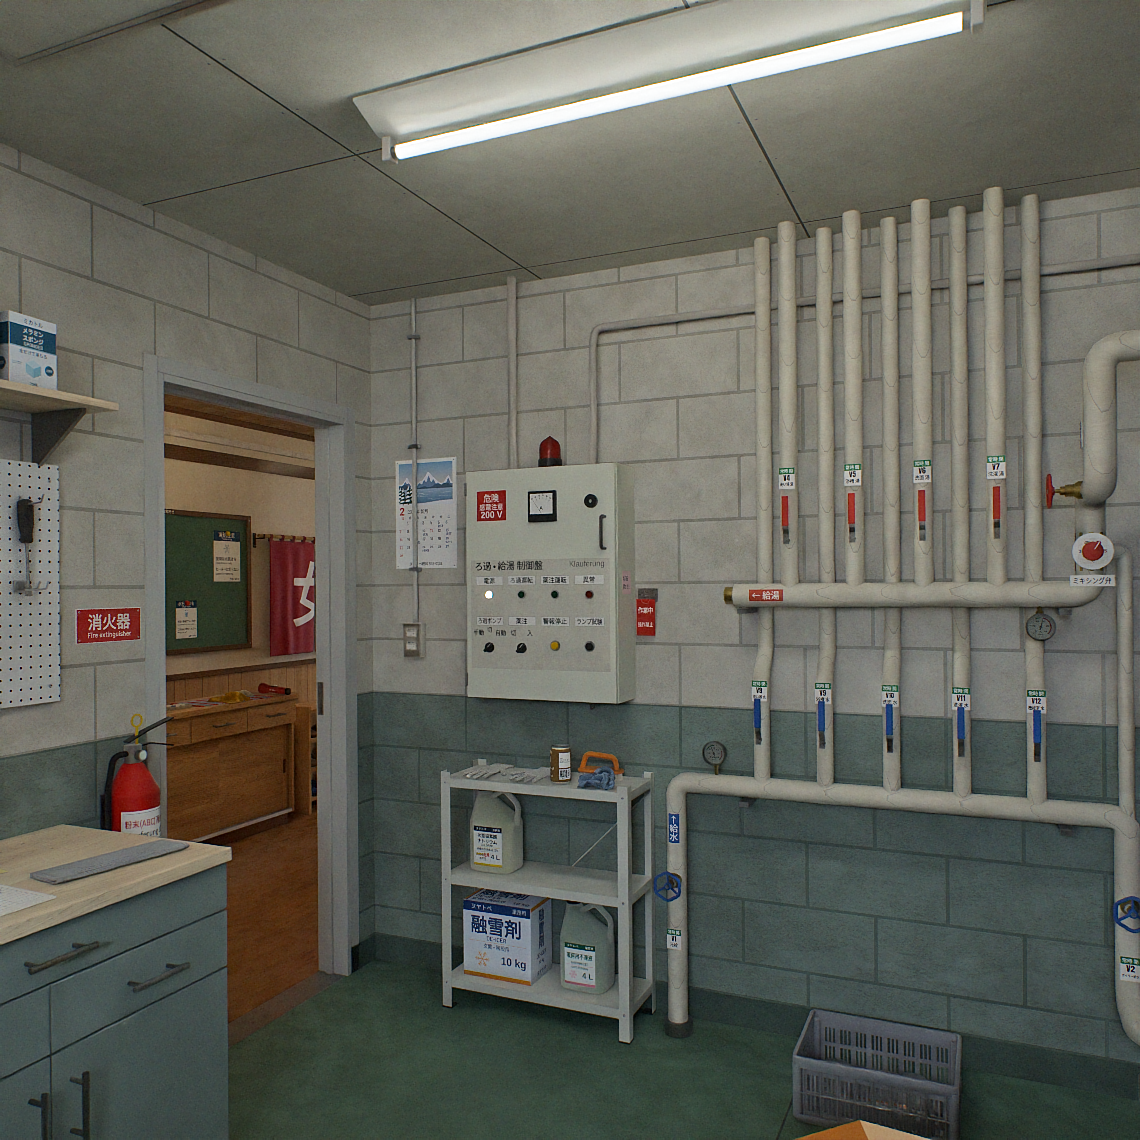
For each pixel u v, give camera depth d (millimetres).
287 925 3892
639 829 3109
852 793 2699
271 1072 2713
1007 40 1839
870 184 2499
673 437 3061
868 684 2814
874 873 2807
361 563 3483
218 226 2751
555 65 1873
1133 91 2034
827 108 2097
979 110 2111
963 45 1855
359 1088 2622
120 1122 1867
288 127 2162
